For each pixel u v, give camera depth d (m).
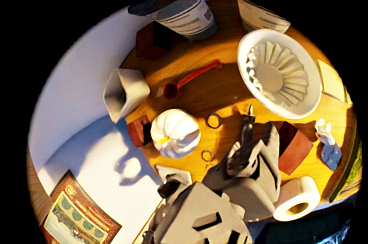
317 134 0.079
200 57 0.107
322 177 0.101
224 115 0.164
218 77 0.124
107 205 0.449
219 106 0.157
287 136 0.102
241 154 0.055
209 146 0.220
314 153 0.100
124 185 0.592
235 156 0.063
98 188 0.415
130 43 0.079
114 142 0.538
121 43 0.061
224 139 0.194
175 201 0.058
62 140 0.169
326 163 0.078
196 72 0.112
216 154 0.225
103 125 0.451
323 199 0.111
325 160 0.079
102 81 0.155
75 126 0.222
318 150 0.090
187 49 0.100
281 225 1.510
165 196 0.303
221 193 0.050
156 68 0.141
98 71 0.099
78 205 0.255
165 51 0.102
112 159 0.525
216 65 0.097
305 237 0.749
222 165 0.068
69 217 0.164
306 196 0.112
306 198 0.114
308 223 0.952
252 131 0.143
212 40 0.075
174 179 0.316
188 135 0.161
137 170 0.702
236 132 0.174
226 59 0.096
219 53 0.092
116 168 0.549
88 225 0.274
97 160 0.426
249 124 0.138
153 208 0.793
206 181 0.069
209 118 0.180
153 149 0.311
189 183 0.326
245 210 0.054
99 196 0.411
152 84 0.170
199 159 0.256
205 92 0.150
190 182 0.321
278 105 0.075
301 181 0.138
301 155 0.091
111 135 0.514
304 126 0.094
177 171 0.312
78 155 0.303
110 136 0.507
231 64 0.099
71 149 0.254
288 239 1.085
